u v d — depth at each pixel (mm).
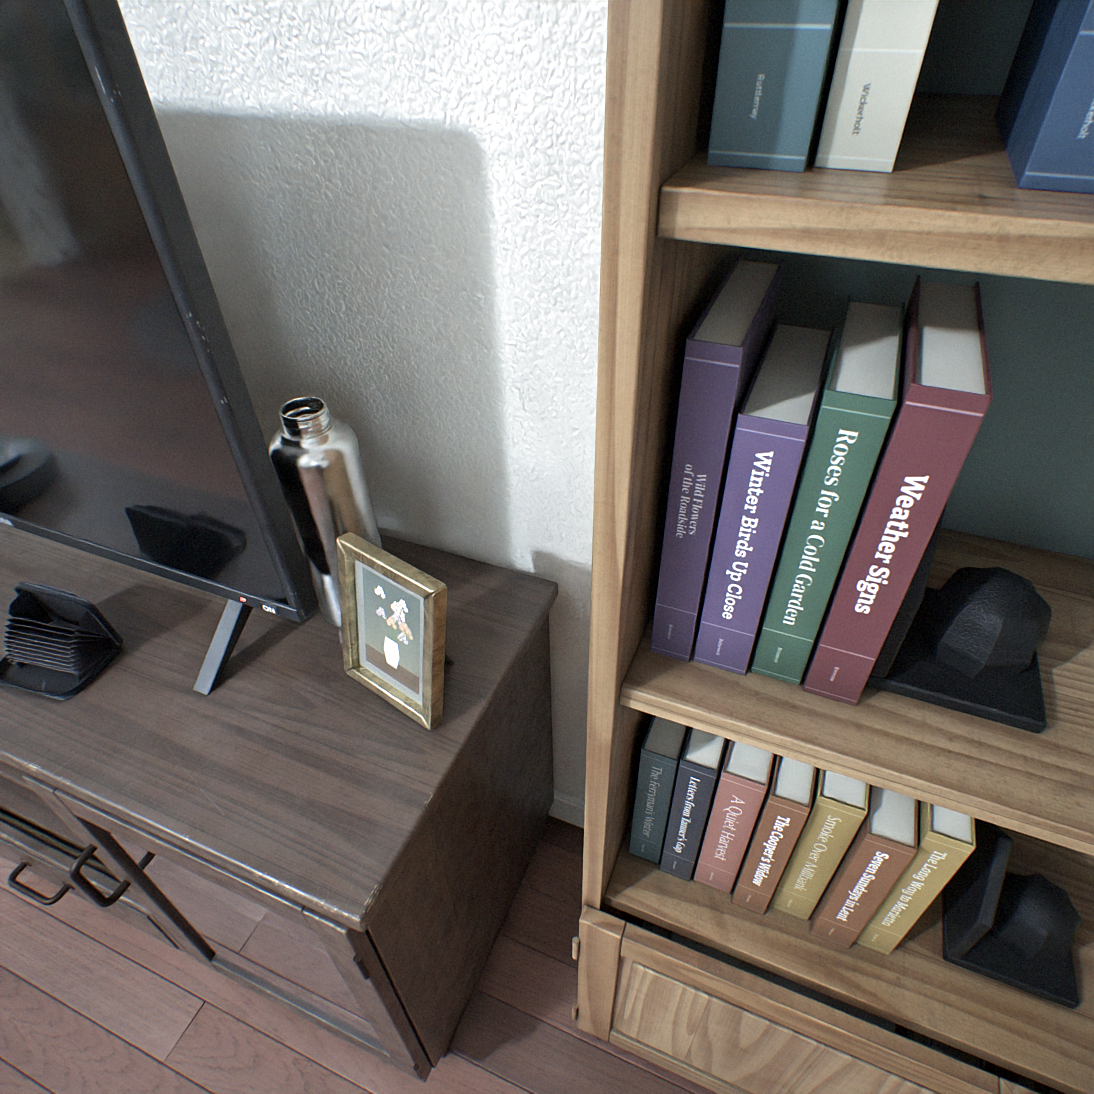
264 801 642
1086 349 490
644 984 740
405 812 632
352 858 601
